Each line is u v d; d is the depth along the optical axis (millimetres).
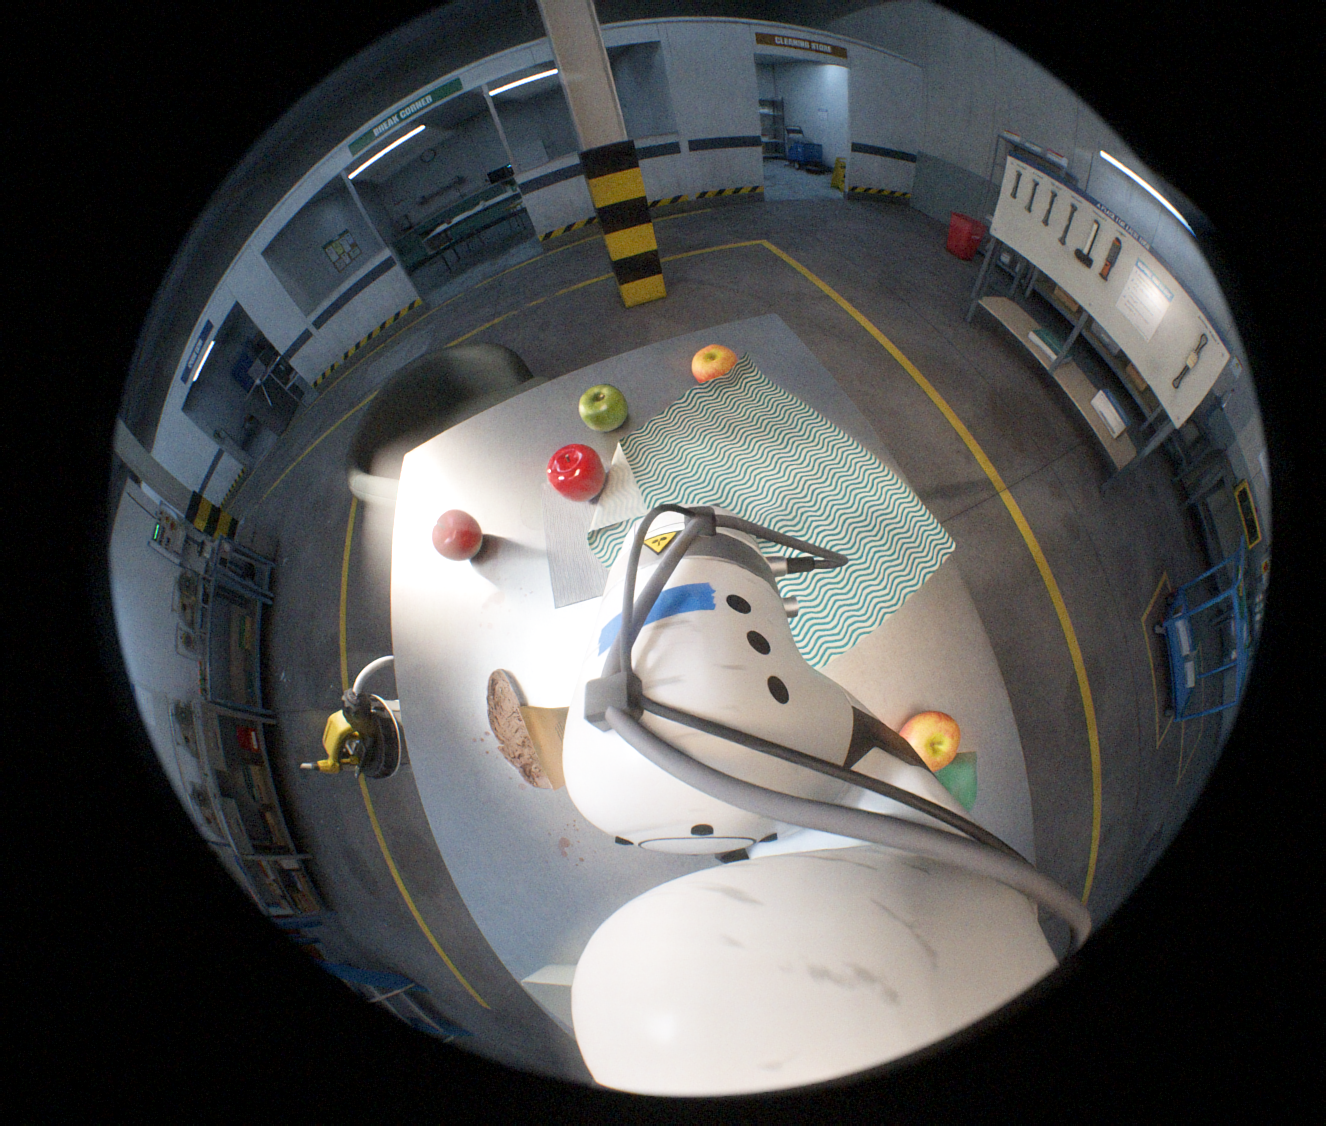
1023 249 1013
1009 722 306
